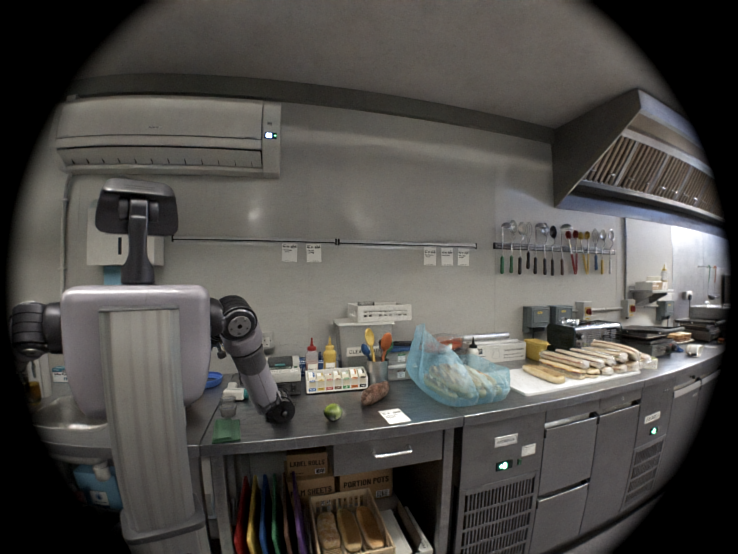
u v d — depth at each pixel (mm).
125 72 1397
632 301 2305
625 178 2164
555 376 1375
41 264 1358
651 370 1511
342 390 1363
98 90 1370
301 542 988
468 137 1959
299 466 1499
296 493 1211
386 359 1454
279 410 1050
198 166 1460
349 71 1562
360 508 1389
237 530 980
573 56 1331
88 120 1201
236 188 1612
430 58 1448
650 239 2457
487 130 1985
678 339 2057
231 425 995
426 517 1389
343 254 1766
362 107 1740
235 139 1385
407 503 1620
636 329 1875
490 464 1156
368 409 1175
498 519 1179
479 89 1698
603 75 1437
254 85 1583
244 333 802
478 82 1631
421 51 1399
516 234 2066
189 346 652
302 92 1650
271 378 948
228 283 1613
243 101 1395
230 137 1405
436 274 1918
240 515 1058
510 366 1734
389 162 1826
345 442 996
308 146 1702
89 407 531
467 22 1194
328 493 1510
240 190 1618
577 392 1285
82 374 526
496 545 1229
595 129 1776
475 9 1117
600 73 1425
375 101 1757
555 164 2111
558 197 2102
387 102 1776
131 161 1366
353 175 1772
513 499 1194
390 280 1842
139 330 508
